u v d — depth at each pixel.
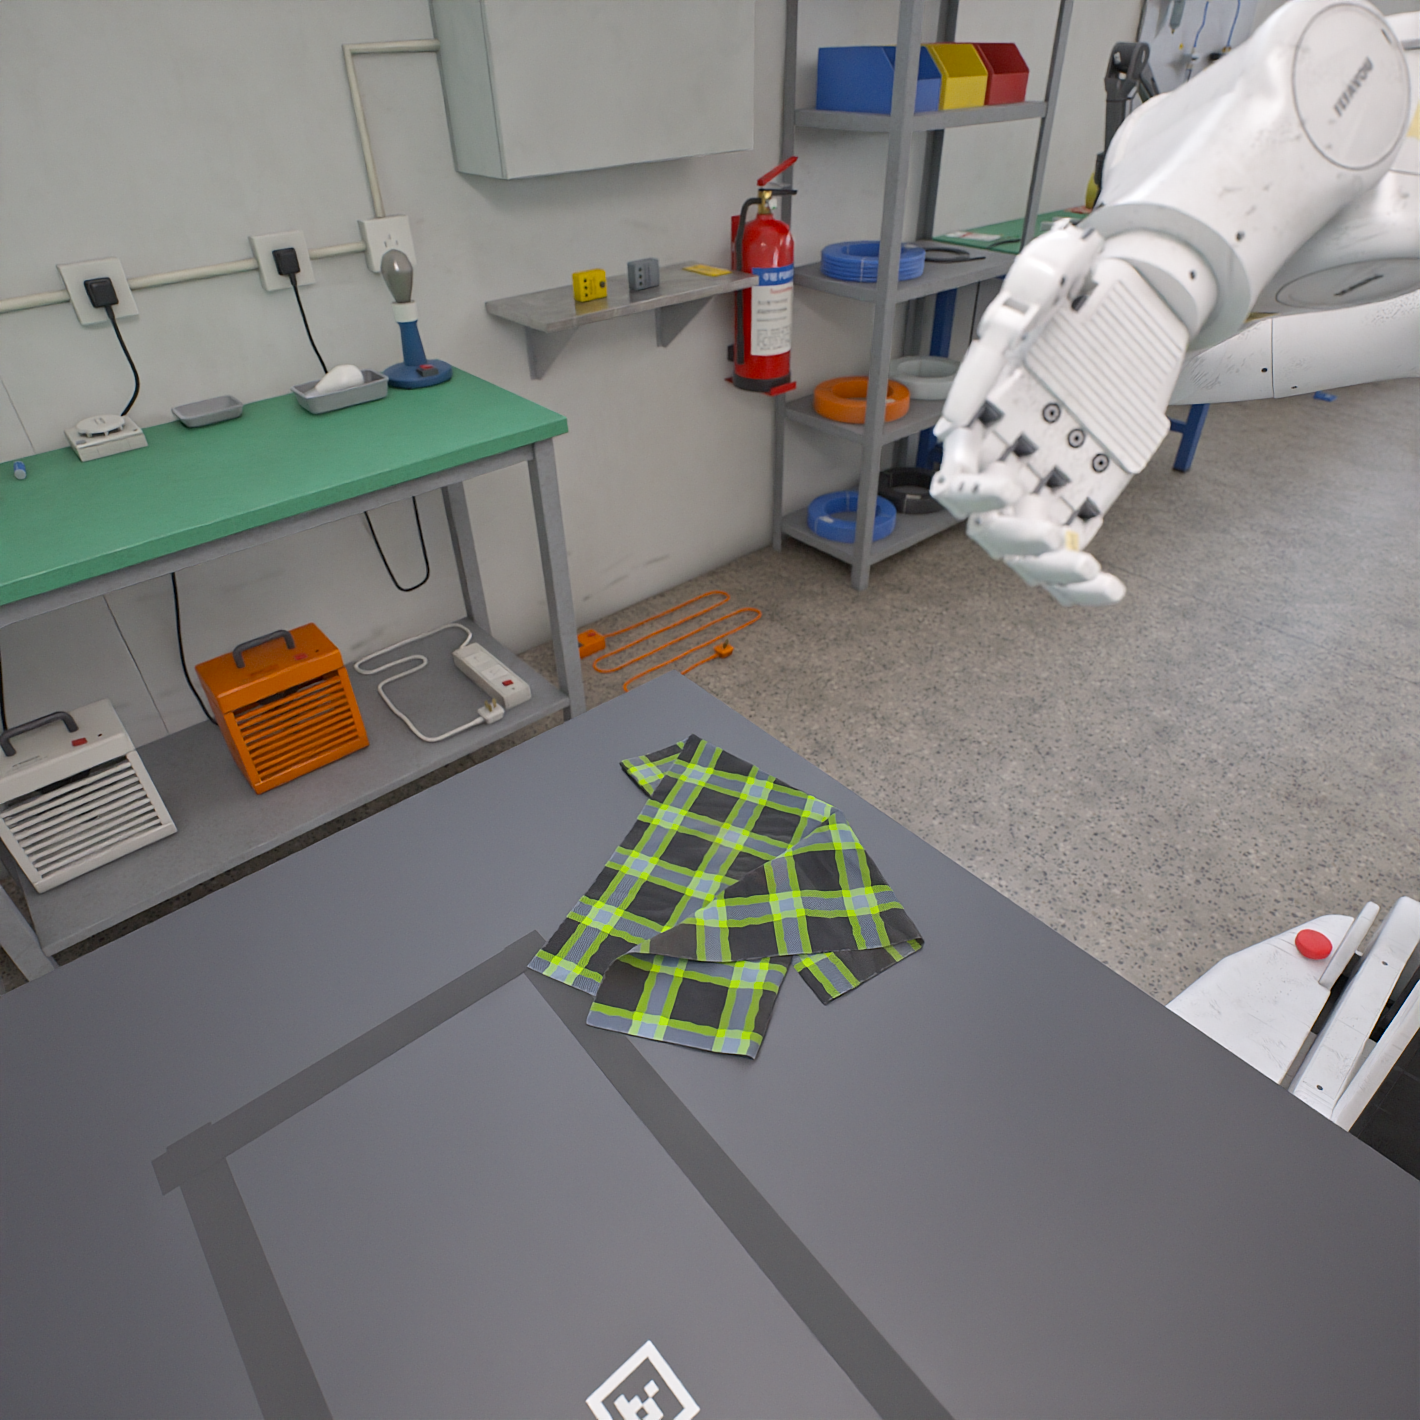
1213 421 3.623
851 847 0.739
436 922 0.705
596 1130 0.570
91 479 1.387
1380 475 3.180
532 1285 0.500
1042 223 2.697
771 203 2.095
